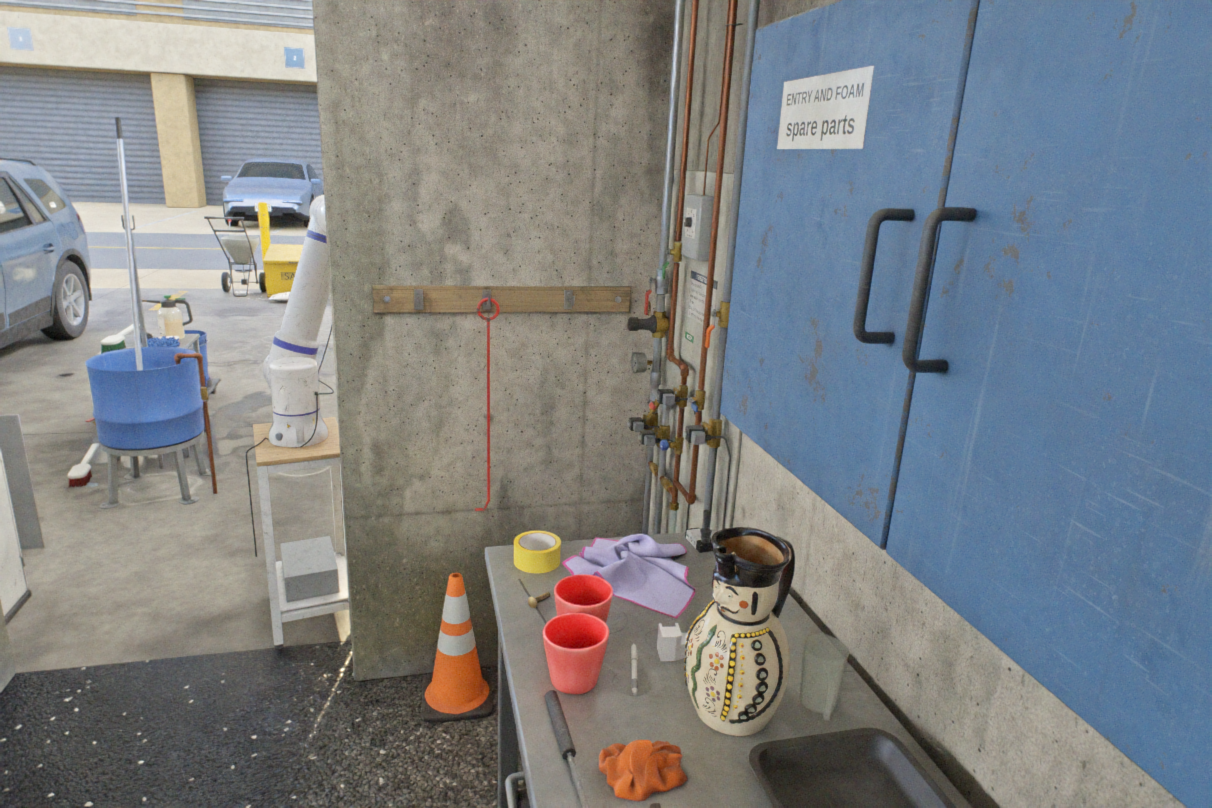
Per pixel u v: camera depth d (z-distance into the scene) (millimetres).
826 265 876
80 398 5305
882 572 1302
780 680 1136
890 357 763
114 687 2530
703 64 2024
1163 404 485
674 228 2249
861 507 820
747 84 1653
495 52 2120
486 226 2254
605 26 2165
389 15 2034
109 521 3623
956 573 677
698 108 2068
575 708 1218
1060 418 563
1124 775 860
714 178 1942
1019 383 600
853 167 817
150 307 8276
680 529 2273
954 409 674
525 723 1181
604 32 2169
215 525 3630
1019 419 601
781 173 976
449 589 2412
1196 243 462
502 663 1727
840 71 836
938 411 695
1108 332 522
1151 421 493
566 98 2199
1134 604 509
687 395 2118
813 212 901
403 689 2581
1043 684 586
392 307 2247
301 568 2818
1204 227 457
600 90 2214
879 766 1121
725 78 1758
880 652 1314
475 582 2595
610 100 2228
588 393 2485
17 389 5433
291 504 3876
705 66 2011
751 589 1110
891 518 769
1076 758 923
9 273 5714
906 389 740
